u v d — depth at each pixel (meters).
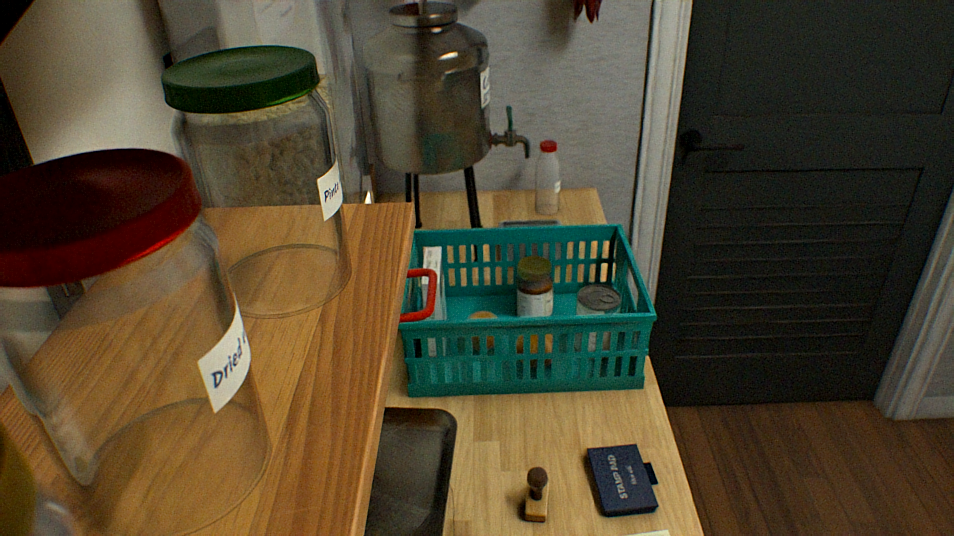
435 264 1.182
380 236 0.553
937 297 2.010
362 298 0.480
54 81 0.487
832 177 1.890
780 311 2.145
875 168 1.867
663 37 1.584
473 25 1.583
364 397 0.395
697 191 1.907
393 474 0.753
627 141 1.741
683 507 0.950
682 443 2.223
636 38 1.599
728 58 1.711
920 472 2.081
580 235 1.319
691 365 2.256
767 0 1.633
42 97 0.473
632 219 1.865
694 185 1.896
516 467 1.020
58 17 0.491
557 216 1.679
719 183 1.902
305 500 0.334
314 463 0.354
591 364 1.207
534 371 1.195
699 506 2.012
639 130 1.725
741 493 2.046
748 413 2.327
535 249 1.526
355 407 0.388
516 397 1.147
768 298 2.117
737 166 1.865
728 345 2.220
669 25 1.569
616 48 1.612
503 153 1.759
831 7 1.640
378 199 1.784
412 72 1.227
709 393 2.325
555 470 1.013
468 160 1.350
